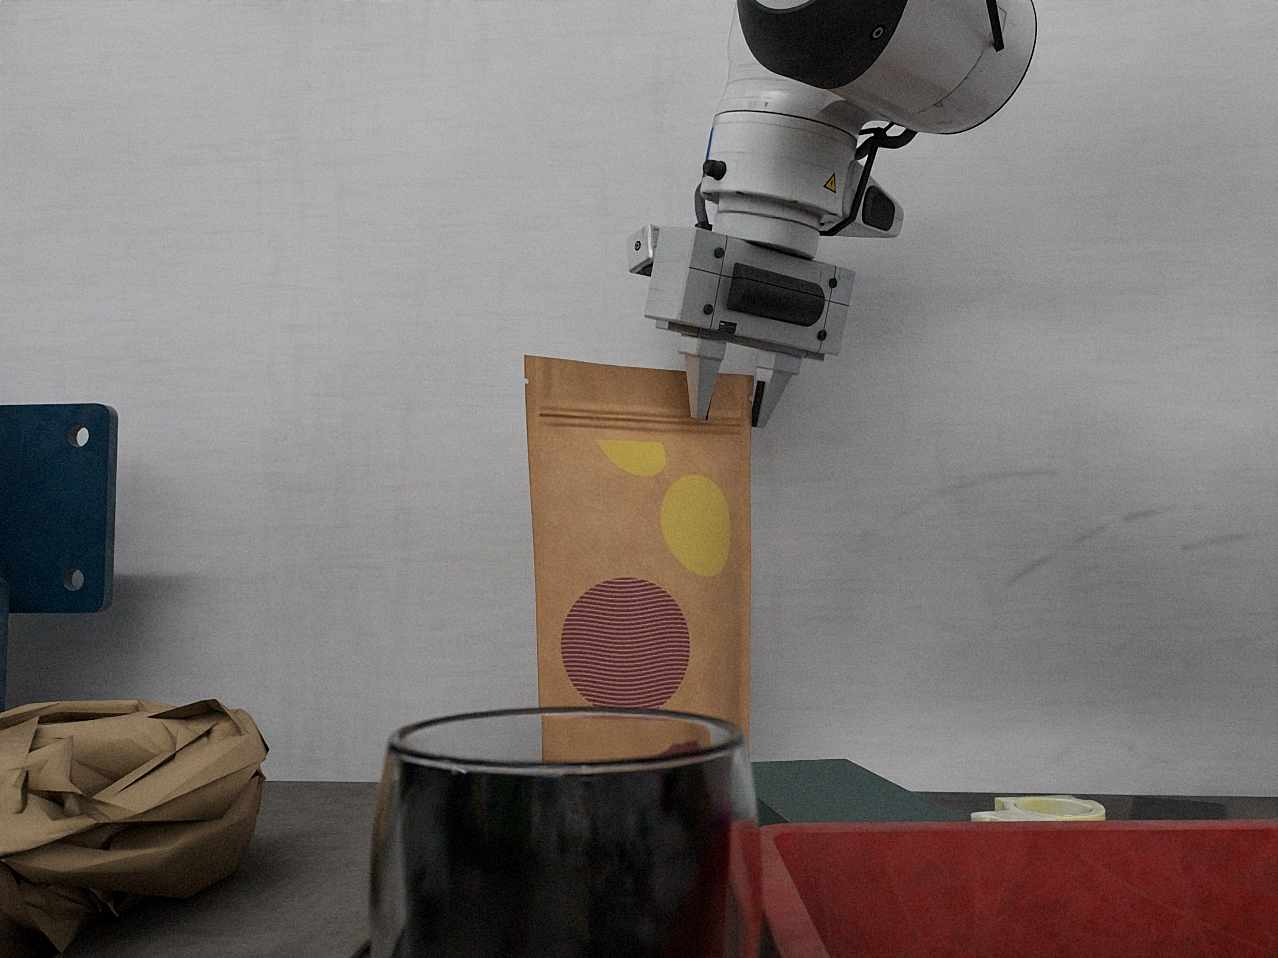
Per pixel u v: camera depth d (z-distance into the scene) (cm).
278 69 87.4
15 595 74.1
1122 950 39.9
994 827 40.8
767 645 80.6
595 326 83.5
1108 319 80.0
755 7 52.9
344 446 84.7
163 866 44.5
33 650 85.8
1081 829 40.7
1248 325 79.1
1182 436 78.9
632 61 84.8
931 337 81.1
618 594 61.8
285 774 83.2
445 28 86.4
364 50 86.9
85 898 43.9
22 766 40.8
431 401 84.3
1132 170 80.6
